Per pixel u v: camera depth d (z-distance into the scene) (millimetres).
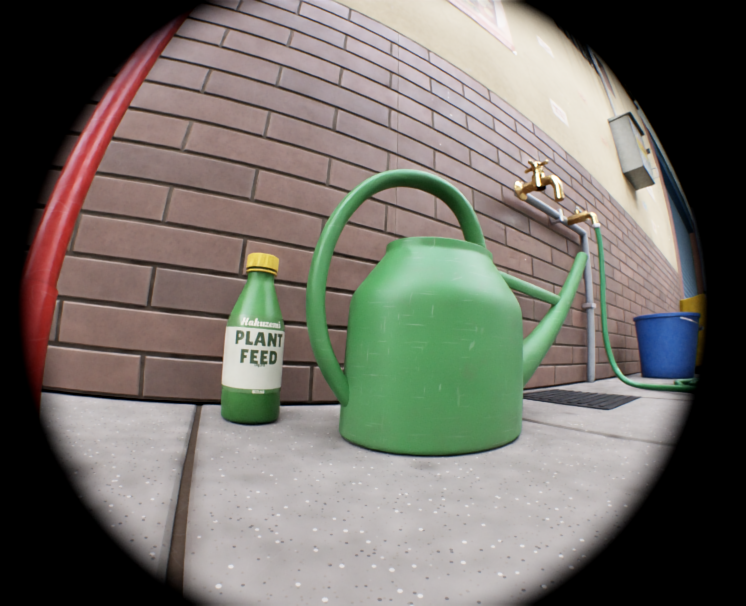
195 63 394
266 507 140
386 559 104
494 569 94
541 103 964
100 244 322
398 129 579
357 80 545
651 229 1677
